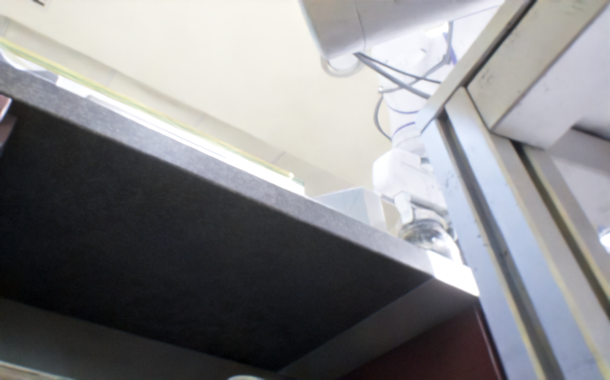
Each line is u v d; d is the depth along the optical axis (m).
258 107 3.035
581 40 0.203
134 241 0.562
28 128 0.446
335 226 0.568
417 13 0.396
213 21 2.637
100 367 0.655
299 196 0.565
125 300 0.648
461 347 0.656
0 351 0.600
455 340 0.668
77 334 0.665
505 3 0.247
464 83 0.265
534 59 0.221
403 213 0.807
